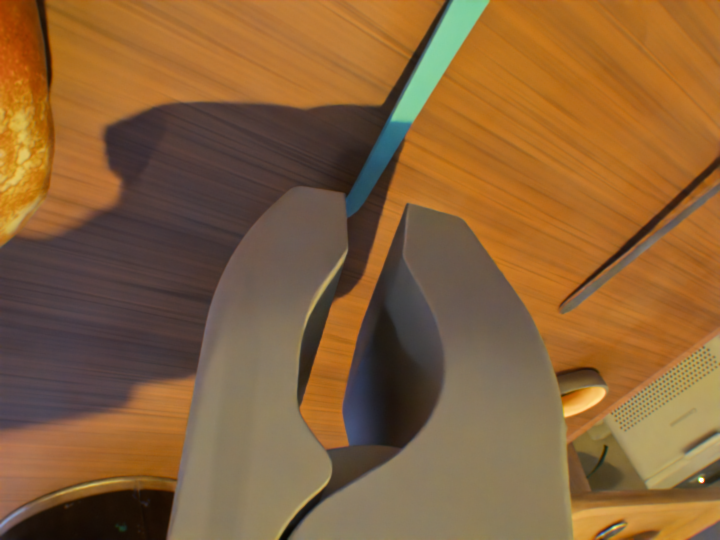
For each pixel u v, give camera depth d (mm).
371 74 191
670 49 223
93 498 299
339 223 154
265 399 114
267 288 131
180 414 288
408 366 150
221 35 167
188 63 170
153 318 237
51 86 162
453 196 242
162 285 226
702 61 232
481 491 112
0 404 244
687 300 372
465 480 112
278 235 146
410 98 192
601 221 285
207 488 102
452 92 206
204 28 164
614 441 1581
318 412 327
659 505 699
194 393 113
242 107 185
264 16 167
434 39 183
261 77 180
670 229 294
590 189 266
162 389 270
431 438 116
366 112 200
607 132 244
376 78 192
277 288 132
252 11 165
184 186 198
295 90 186
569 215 274
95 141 177
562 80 217
